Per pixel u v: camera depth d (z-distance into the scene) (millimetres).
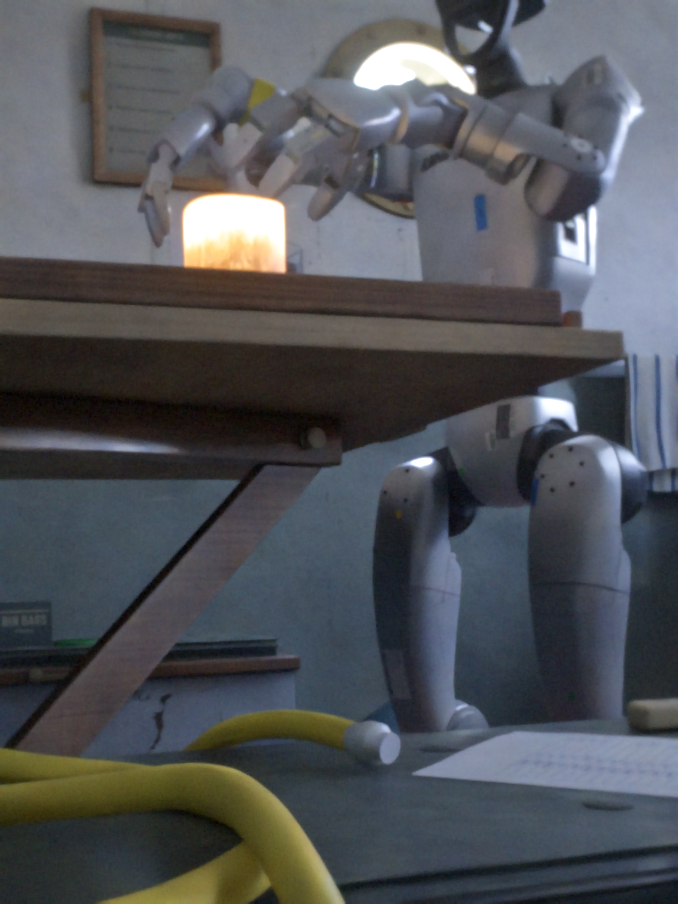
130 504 2013
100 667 861
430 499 1282
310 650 2108
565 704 1120
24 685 1567
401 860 352
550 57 2304
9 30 1971
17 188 1968
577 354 746
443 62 2214
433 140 1048
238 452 942
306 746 595
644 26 2377
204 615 2048
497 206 1196
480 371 790
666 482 2295
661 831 380
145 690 1618
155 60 2041
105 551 1997
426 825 400
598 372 2311
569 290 1213
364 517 2149
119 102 2019
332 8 2160
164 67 2046
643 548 2336
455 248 1243
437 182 1255
